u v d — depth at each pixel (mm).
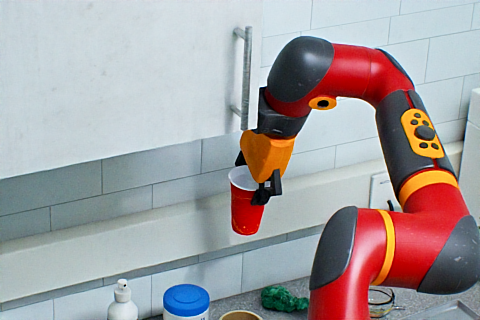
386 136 1902
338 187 2503
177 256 2386
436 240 1692
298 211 2481
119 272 2338
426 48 2509
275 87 1997
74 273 2290
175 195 2376
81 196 2276
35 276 2252
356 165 2546
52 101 1786
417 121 1886
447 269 1691
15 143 1788
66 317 2382
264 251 2545
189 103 1898
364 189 2539
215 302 2536
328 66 1960
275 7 2294
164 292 2469
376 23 2421
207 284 2512
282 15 2309
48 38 1739
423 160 1826
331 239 1669
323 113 2458
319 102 2030
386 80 1977
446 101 2599
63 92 1788
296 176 2497
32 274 2247
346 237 1657
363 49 2004
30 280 2251
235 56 1900
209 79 1896
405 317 2483
